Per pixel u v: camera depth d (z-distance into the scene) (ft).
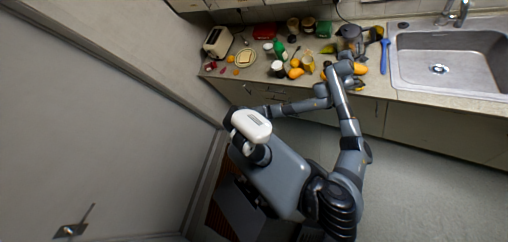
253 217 2.182
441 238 4.822
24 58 3.649
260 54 5.523
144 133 5.375
